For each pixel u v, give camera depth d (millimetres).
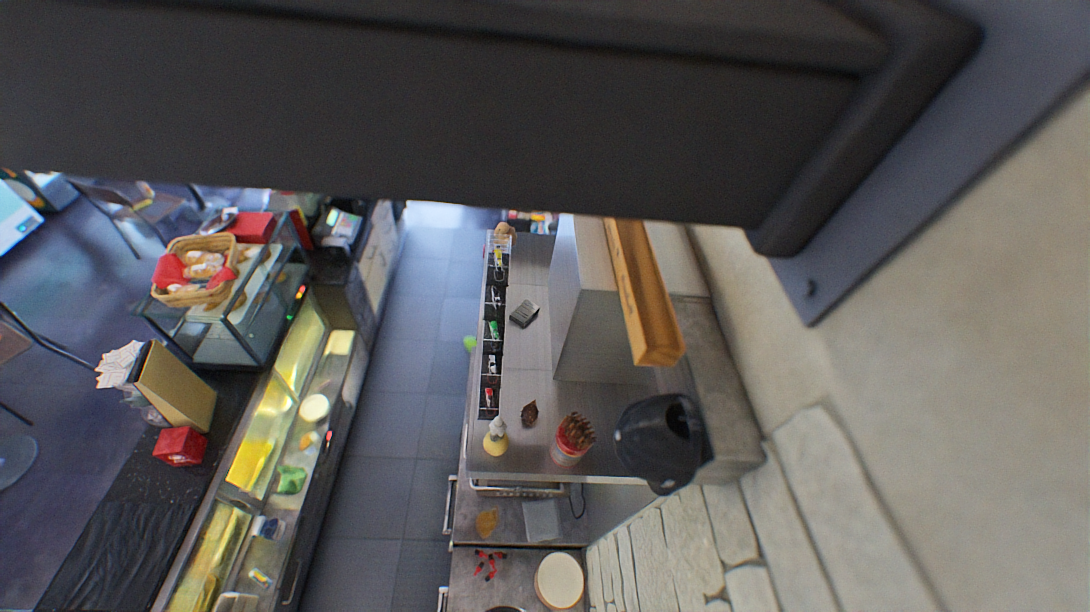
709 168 479
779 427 596
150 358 1492
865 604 442
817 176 459
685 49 371
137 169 488
